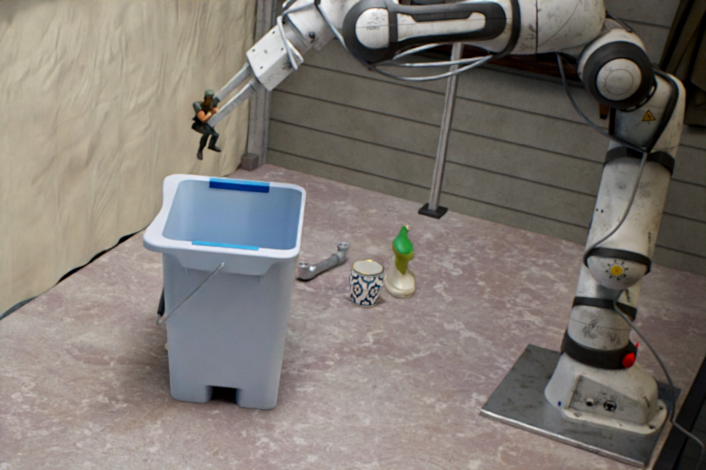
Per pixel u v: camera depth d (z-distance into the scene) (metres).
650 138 2.057
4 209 2.500
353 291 2.681
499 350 2.551
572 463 2.209
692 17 3.541
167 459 2.170
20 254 2.597
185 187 2.400
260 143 3.333
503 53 2.045
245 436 2.242
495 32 1.989
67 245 2.747
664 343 2.605
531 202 4.166
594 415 2.308
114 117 2.746
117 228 2.905
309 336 2.570
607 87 1.978
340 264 2.870
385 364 2.484
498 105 4.086
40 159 2.539
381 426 2.288
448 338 2.587
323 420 2.298
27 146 2.495
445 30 1.989
